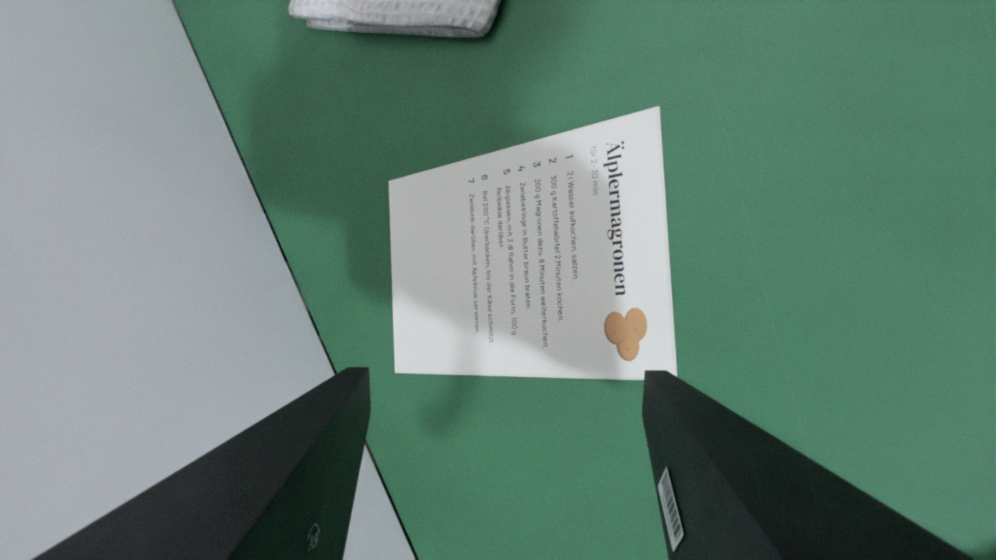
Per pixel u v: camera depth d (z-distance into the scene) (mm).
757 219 175
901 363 152
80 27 340
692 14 189
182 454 217
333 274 306
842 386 160
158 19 408
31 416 189
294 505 77
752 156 177
